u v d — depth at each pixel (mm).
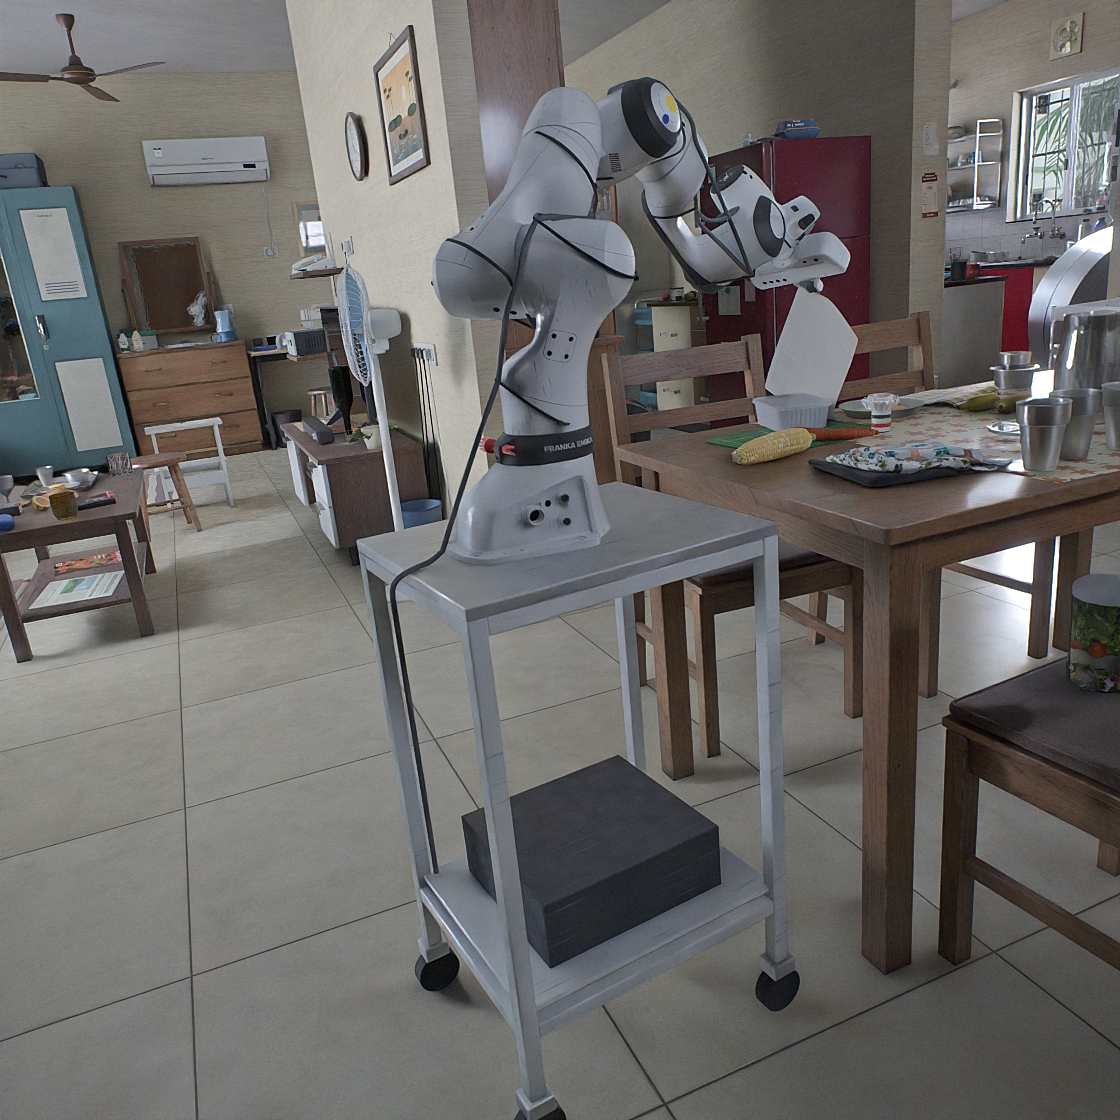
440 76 2874
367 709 2516
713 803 1923
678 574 1095
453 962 1485
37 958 1655
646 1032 1365
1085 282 4785
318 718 2491
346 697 2604
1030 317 5644
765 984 1358
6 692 2882
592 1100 1262
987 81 7283
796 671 2490
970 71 7408
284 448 7149
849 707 2211
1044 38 6770
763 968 1367
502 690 2551
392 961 1561
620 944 1237
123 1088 1358
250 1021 1461
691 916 1276
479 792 2052
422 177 3274
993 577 2508
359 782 2144
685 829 1303
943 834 1390
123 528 3146
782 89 5237
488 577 1054
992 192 7438
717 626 2849
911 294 4666
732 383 5025
